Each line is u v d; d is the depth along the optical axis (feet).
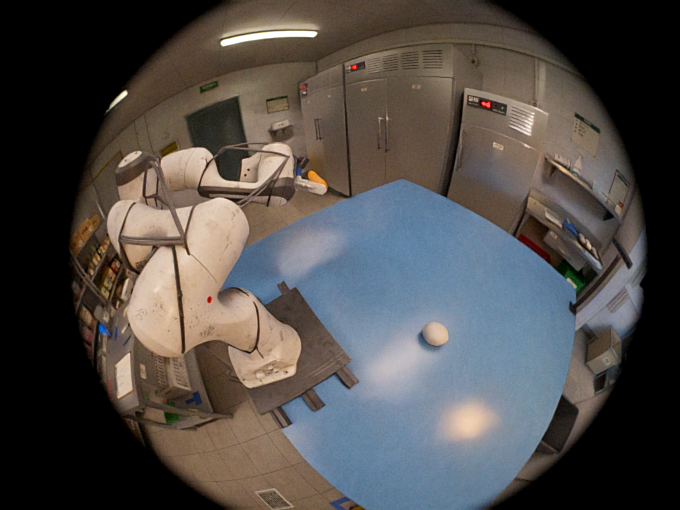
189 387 1.925
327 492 1.128
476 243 2.361
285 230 2.702
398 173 5.042
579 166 1.570
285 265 2.179
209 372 2.986
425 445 0.755
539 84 1.274
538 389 0.774
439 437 0.786
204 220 0.550
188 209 0.540
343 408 1.065
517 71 1.537
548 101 1.435
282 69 6.120
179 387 1.637
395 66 2.748
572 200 2.396
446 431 0.815
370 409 1.055
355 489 0.466
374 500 0.355
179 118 4.113
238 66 4.094
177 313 0.363
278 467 1.513
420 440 0.800
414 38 2.875
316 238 2.526
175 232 0.456
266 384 1.081
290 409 1.027
